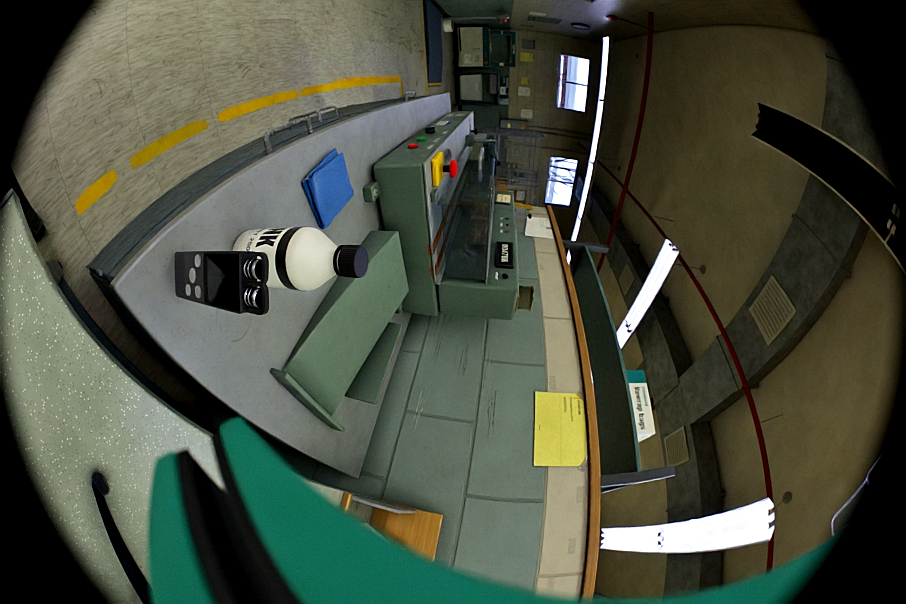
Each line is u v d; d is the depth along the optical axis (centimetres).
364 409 57.0
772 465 60.3
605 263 485.5
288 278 20.4
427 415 68.0
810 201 43.6
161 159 41.2
